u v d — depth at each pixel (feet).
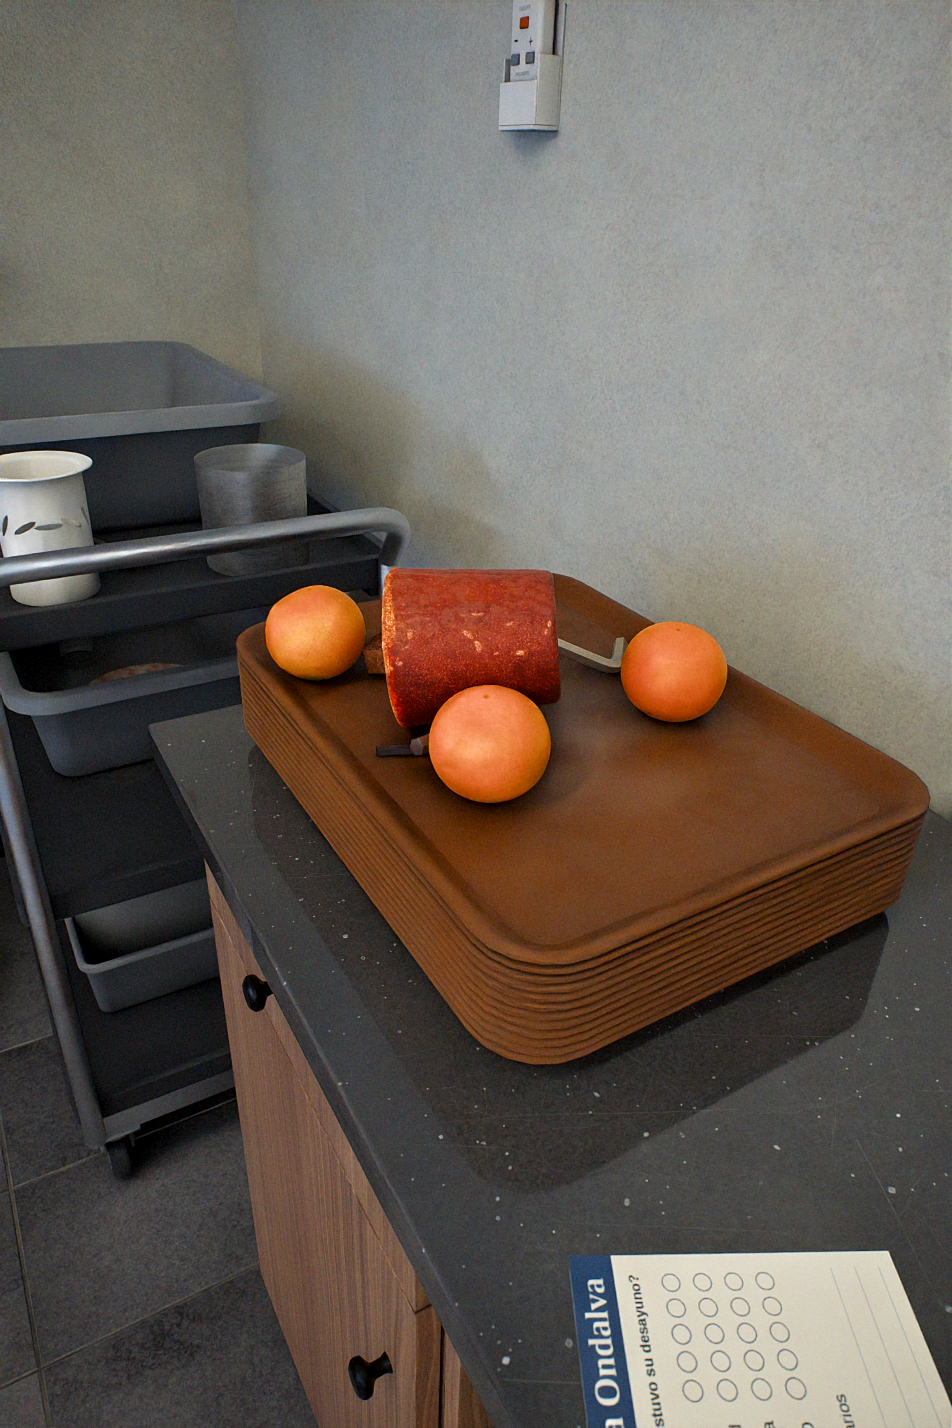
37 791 4.149
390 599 1.886
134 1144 4.405
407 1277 1.793
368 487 4.903
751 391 2.540
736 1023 1.669
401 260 4.070
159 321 5.543
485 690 1.773
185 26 4.984
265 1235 3.399
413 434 4.328
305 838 2.091
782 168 2.301
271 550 3.455
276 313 5.517
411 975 1.744
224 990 2.975
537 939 1.505
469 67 3.332
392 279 4.179
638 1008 1.556
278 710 2.100
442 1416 2.054
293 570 3.350
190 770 2.311
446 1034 1.627
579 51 2.829
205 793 2.228
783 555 2.568
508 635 1.862
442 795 1.845
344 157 4.327
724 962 1.630
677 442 2.832
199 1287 4.029
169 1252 4.155
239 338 5.806
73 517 3.134
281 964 1.757
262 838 2.086
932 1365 1.185
